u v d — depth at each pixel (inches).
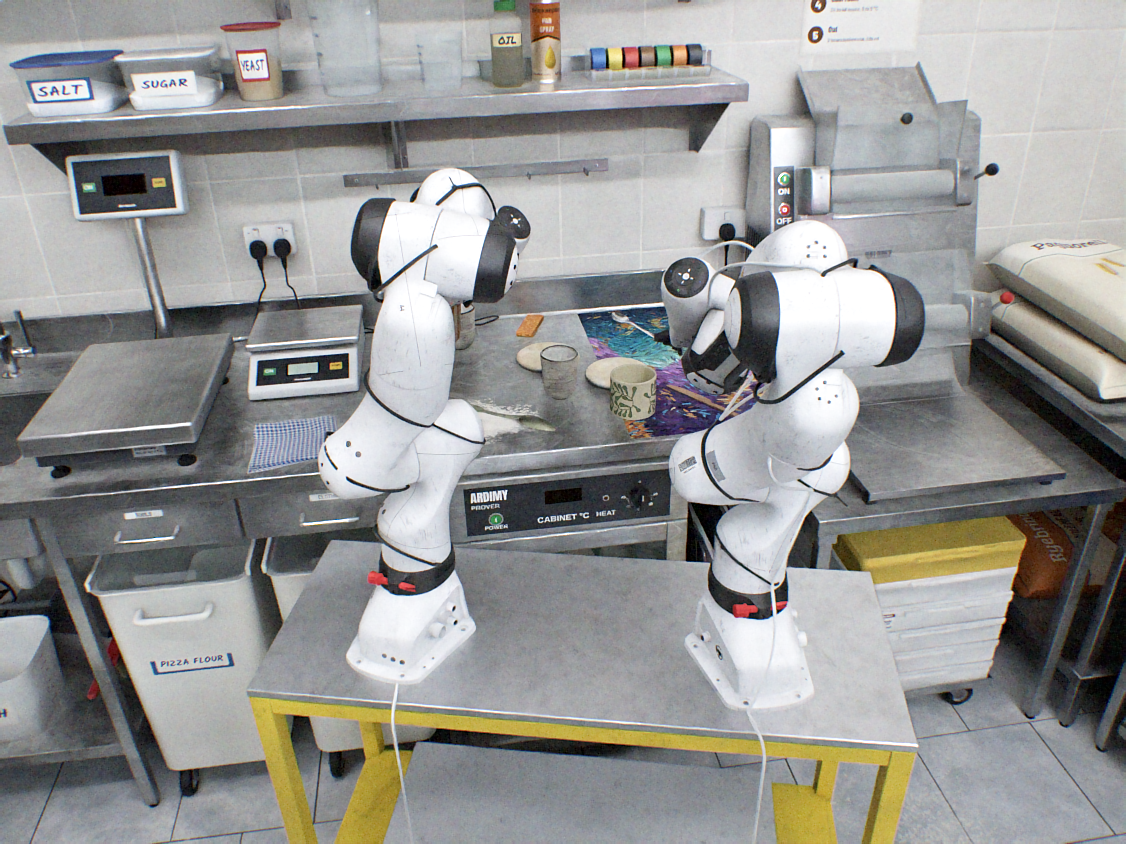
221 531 67.55
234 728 78.48
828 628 56.58
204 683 75.38
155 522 66.37
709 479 47.27
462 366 81.13
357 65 78.26
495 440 69.25
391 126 80.99
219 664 74.50
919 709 89.19
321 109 69.26
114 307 85.45
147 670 73.81
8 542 71.38
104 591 69.47
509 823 65.06
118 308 85.55
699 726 49.97
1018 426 82.65
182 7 74.13
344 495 49.81
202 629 72.47
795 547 92.43
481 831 64.53
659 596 59.80
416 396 45.83
